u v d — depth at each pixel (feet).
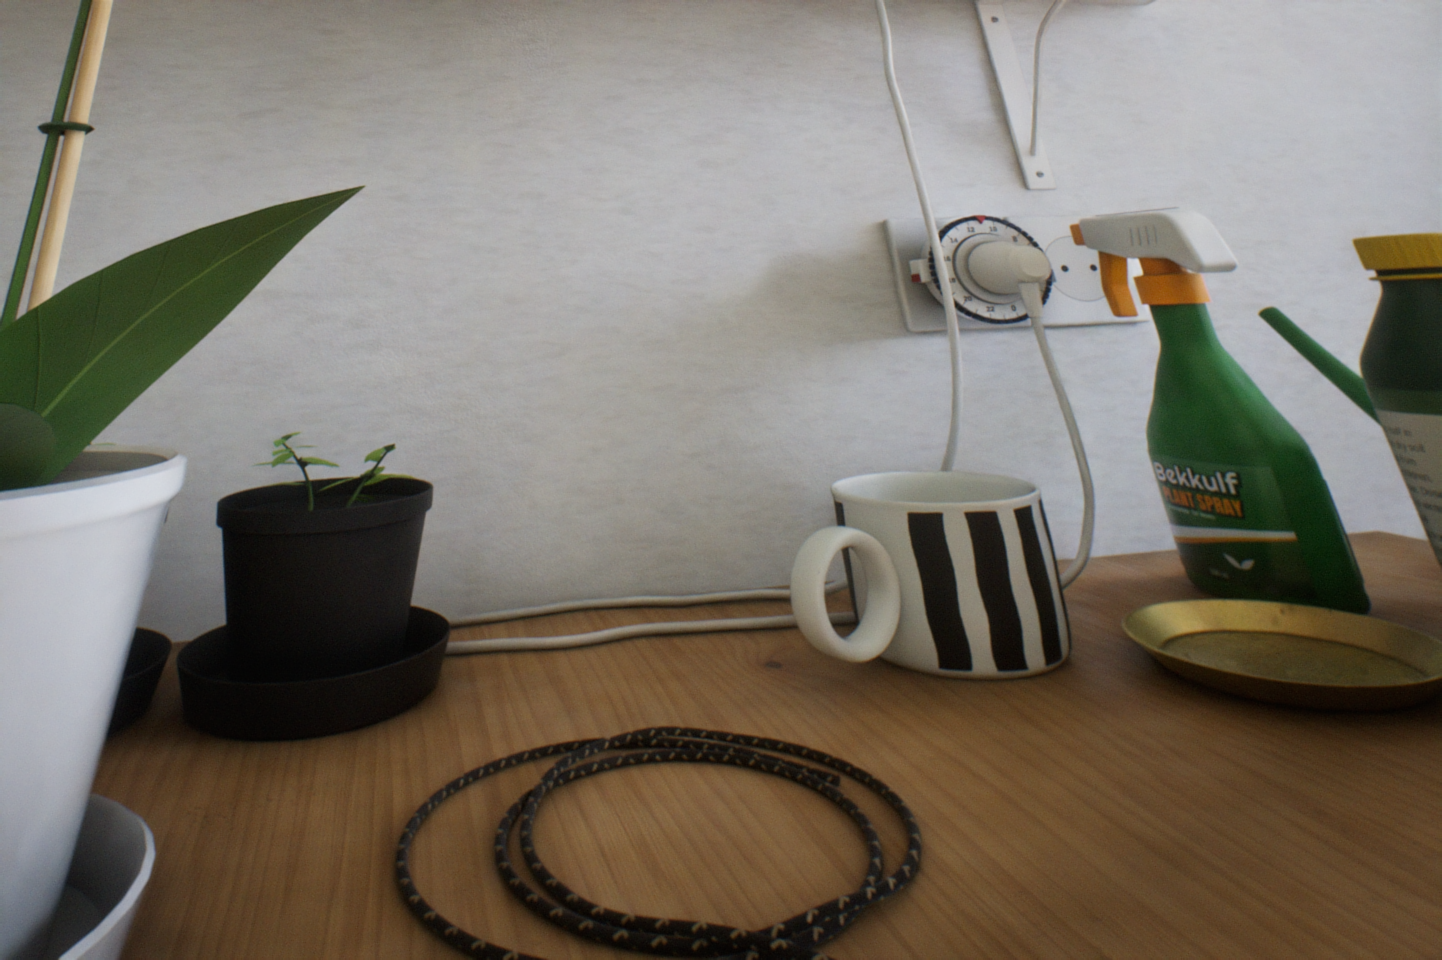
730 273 1.907
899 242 1.972
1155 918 0.717
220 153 1.844
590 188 1.941
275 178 1.840
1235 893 0.744
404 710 1.160
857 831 0.854
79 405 0.766
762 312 1.880
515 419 1.709
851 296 1.927
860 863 0.804
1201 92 2.331
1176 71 2.349
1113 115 2.253
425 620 1.355
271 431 1.633
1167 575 1.620
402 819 0.905
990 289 1.808
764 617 1.430
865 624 1.228
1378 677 1.138
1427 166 2.343
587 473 1.687
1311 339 1.811
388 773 1.000
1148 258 1.702
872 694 1.160
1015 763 0.970
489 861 0.828
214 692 1.113
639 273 1.875
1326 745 0.984
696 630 1.410
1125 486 1.840
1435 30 2.570
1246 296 2.084
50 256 0.926
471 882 0.798
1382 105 2.411
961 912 0.733
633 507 1.674
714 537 1.673
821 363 1.852
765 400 1.800
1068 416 1.643
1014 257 1.742
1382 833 0.819
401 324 1.752
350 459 1.633
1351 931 0.694
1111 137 2.222
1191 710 1.081
